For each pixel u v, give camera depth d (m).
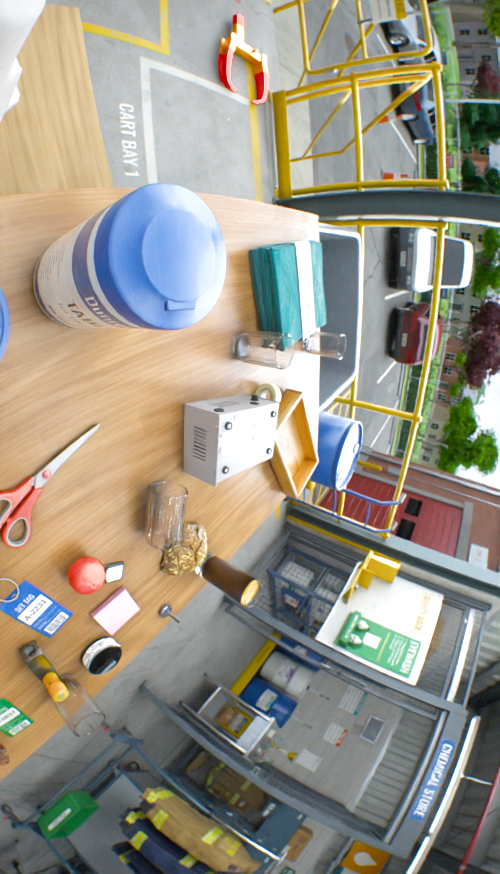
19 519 0.299
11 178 0.232
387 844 0.800
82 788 1.390
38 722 0.331
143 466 0.455
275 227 0.544
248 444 0.539
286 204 1.706
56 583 0.357
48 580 0.345
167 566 0.536
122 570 0.460
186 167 1.100
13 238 0.209
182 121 0.957
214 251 0.210
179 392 0.477
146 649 1.830
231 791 2.496
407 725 3.309
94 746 1.494
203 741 1.511
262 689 3.579
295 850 1.692
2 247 0.204
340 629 2.214
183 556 0.543
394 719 3.345
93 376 0.346
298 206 1.674
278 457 0.737
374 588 2.512
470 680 1.657
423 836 1.762
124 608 0.469
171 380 0.456
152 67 0.694
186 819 1.038
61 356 0.302
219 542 0.699
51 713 0.357
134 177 0.934
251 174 1.434
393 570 2.421
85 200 0.253
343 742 3.170
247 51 0.899
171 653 2.106
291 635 2.218
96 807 1.102
